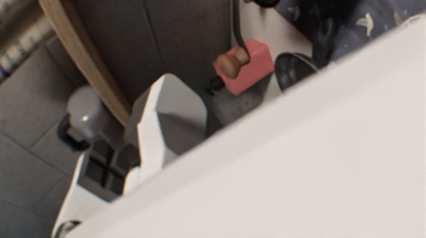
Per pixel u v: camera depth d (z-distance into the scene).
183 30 0.722
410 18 0.385
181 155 0.054
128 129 0.071
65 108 0.543
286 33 0.665
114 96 0.400
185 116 0.077
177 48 0.758
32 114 0.449
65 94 0.518
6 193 0.456
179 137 0.064
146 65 0.704
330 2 0.501
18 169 0.476
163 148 0.050
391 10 0.418
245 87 0.764
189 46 0.793
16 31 0.235
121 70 0.637
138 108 0.074
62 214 0.072
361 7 0.457
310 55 0.649
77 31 0.274
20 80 0.371
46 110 0.487
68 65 0.477
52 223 0.743
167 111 0.071
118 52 0.588
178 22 0.684
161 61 0.743
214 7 0.747
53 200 0.687
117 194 0.087
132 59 0.644
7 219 0.489
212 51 0.901
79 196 0.079
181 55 0.795
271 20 0.677
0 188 0.425
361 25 0.483
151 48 0.674
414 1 0.378
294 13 0.596
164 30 0.665
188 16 0.696
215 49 0.905
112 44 0.555
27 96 0.411
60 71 0.466
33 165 0.528
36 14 0.253
